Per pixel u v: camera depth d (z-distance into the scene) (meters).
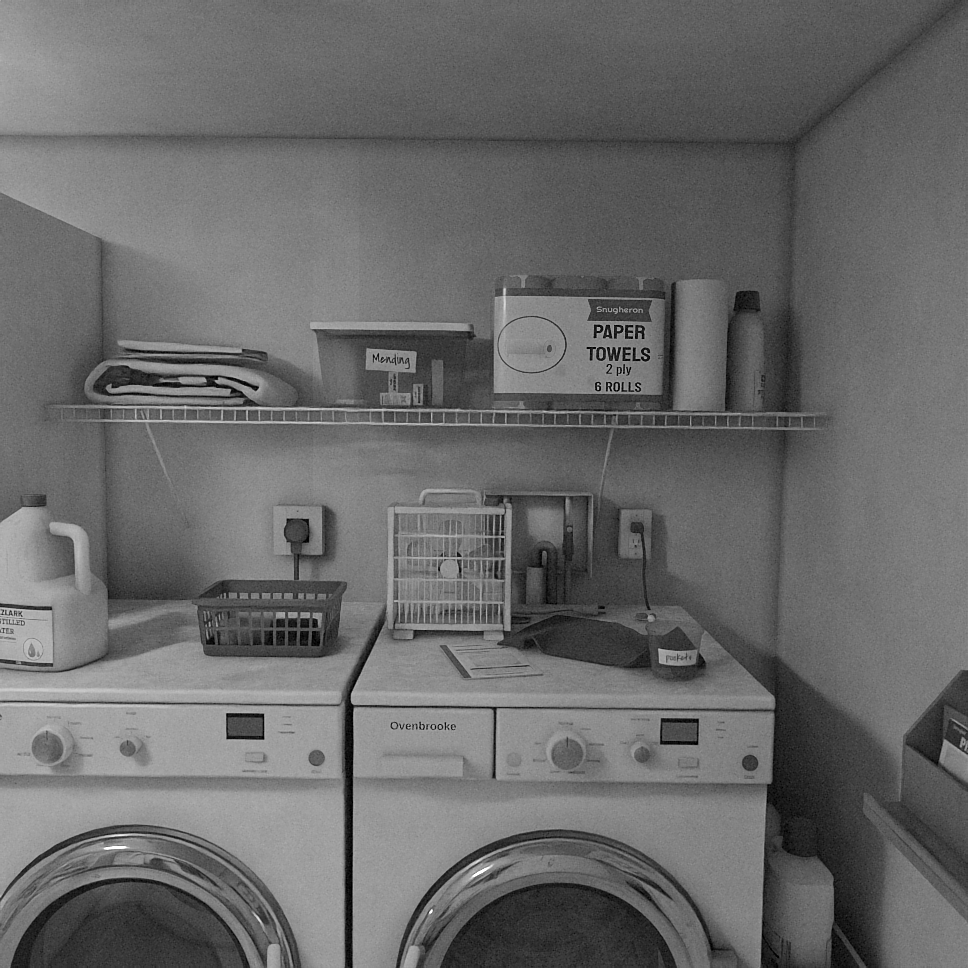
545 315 1.860
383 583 2.192
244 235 2.130
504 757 1.426
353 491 2.175
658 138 2.081
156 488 2.176
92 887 1.443
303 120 1.982
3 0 1.415
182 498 2.177
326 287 2.139
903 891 1.531
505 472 2.171
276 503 2.178
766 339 2.146
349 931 1.539
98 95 1.839
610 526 2.181
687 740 1.422
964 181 1.363
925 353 1.477
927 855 1.127
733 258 2.132
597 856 1.426
